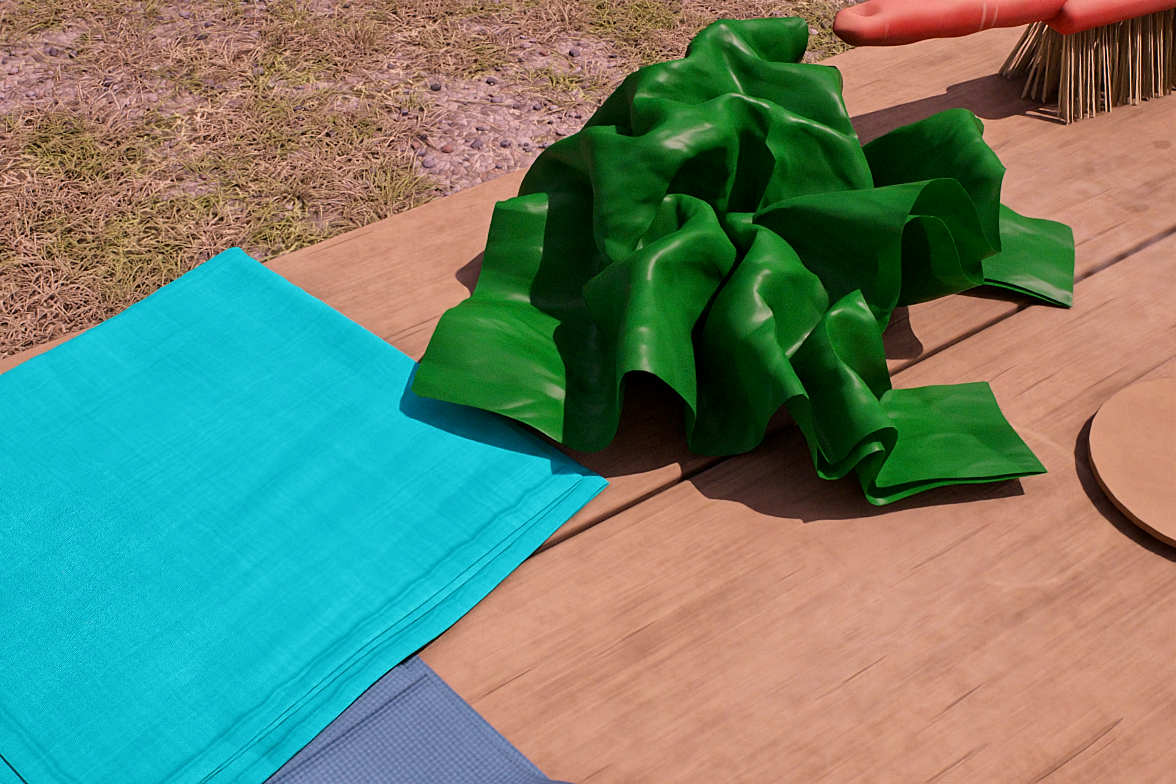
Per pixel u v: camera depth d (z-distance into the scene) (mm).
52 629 437
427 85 2029
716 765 408
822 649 439
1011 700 426
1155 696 427
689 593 456
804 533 475
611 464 499
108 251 1729
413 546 464
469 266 583
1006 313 567
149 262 1710
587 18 2163
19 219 1777
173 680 423
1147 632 445
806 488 491
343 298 566
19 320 1622
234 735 408
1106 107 676
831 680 431
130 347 536
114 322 546
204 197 1804
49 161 1873
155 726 411
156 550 461
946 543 473
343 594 448
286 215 1788
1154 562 467
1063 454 504
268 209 1763
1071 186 631
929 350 549
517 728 417
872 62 712
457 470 490
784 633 444
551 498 480
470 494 481
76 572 454
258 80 2036
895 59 714
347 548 463
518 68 2067
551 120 1956
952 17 610
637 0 2206
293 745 402
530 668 433
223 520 471
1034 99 687
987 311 564
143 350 535
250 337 541
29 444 497
